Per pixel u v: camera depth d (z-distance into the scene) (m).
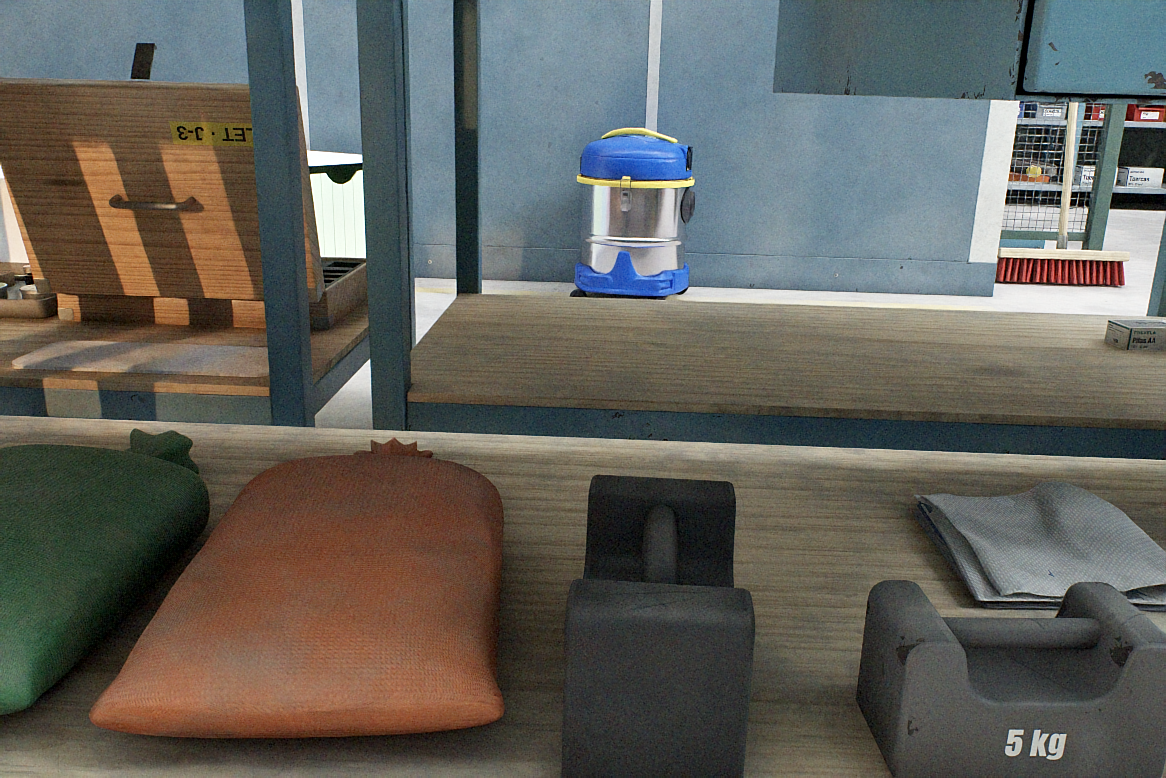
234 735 0.523
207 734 0.519
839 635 0.682
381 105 1.071
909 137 2.803
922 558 0.799
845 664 0.648
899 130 2.799
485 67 2.797
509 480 0.934
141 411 1.190
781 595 0.734
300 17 2.777
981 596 0.721
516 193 2.894
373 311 1.137
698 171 2.855
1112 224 4.711
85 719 0.572
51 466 0.736
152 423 1.061
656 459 0.997
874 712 0.569
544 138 2.846
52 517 0.647
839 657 0.655
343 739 0.561
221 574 0.596
